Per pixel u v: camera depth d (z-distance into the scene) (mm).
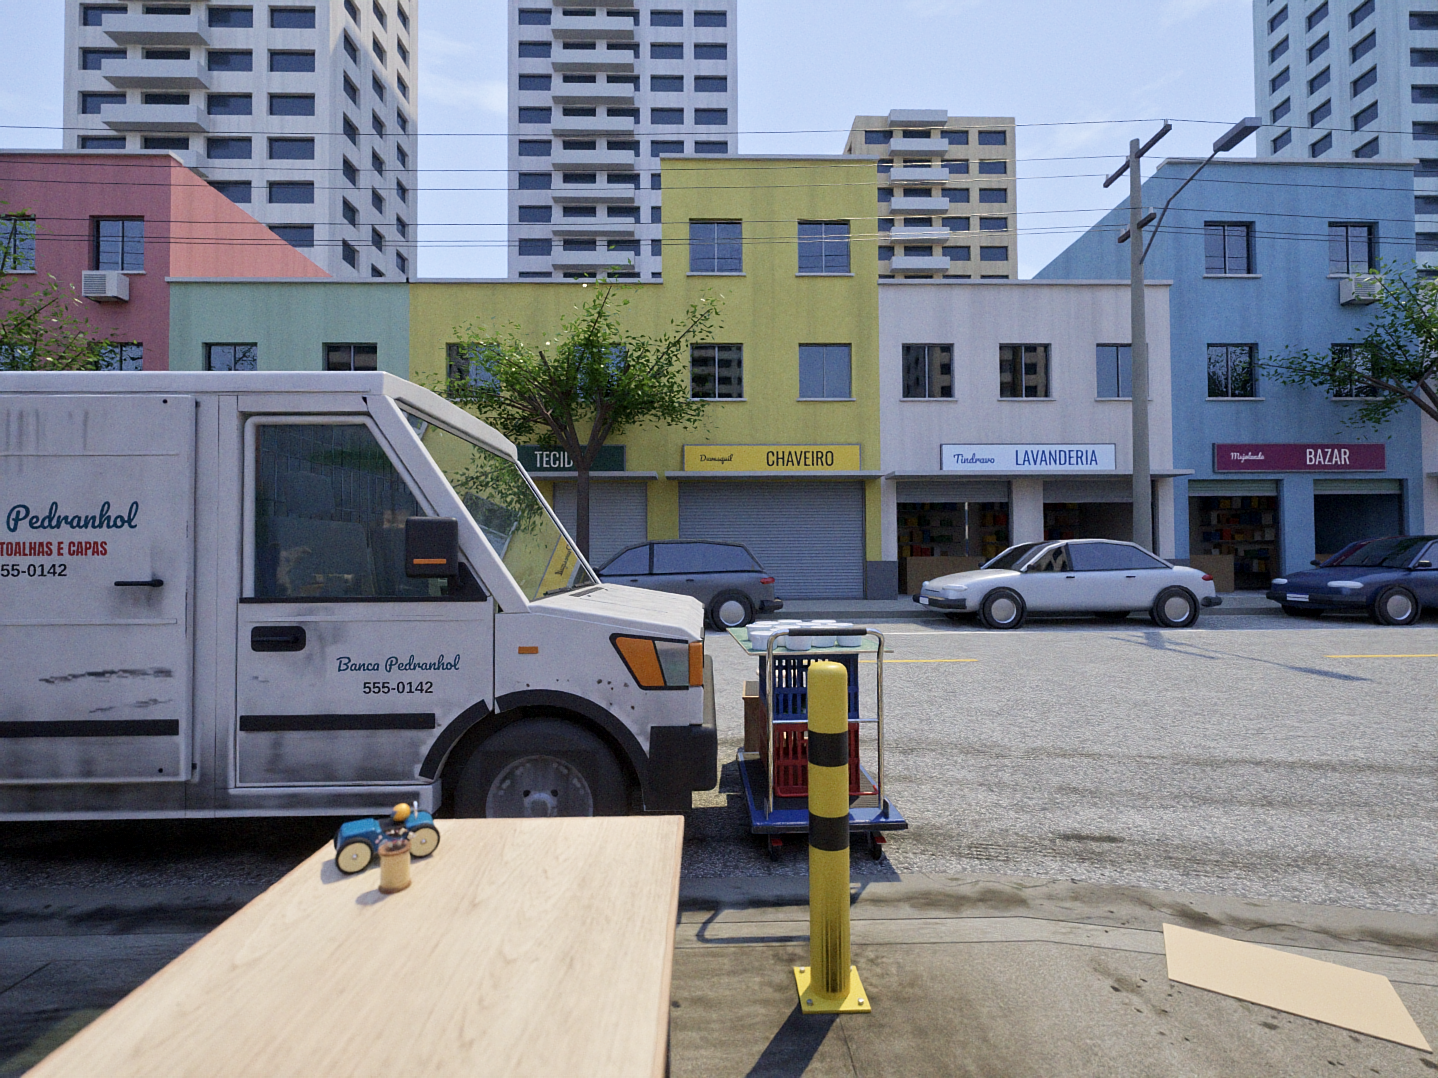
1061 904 2216
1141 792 3243
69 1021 1687
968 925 2095
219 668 2264
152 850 2671
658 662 2297
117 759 2208
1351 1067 1509
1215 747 3979
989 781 3414
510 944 808
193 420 2260
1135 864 2497
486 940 817
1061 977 1836
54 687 2208
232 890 2347
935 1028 1642
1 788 2239
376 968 762
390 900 913
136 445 2232
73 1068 616
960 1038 1608
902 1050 1570
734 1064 1530
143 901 2275
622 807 2312
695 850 2640
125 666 2215
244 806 2255
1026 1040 1600
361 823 1037
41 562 2216
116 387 2280
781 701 2700
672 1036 1621
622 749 2418
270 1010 693
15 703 2204
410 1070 611
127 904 2256
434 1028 665
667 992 718
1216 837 2728
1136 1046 1578
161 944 2021
